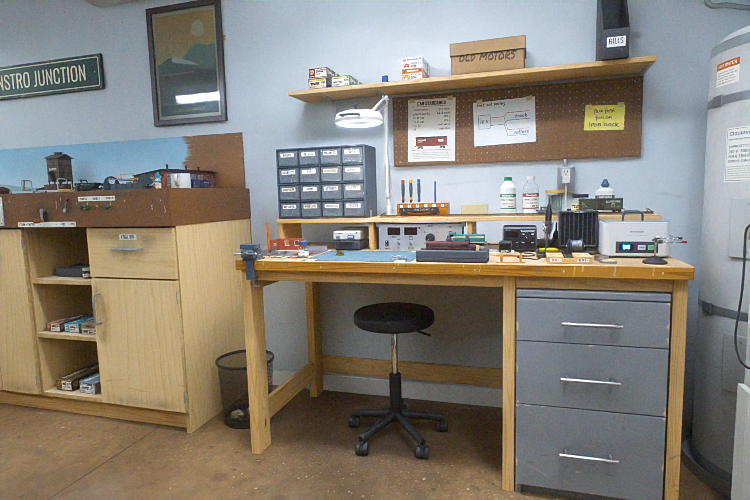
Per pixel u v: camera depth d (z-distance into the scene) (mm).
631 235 1597
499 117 2148
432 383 2403
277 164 2115
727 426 1628
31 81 2900
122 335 2163
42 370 2362
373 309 2024
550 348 1552
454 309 2328
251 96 2512
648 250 1587
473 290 2291
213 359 2288
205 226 2223
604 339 1501
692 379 2063
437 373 2373
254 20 2460
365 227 2130
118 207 2069
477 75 1987
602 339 1503
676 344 1462
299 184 2096
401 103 2268
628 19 1806
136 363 2157
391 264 1664
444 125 2222
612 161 2058
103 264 2148
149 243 2063
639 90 1980
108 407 2312
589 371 1525
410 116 2262
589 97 2036
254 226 2593
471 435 2050
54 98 2888
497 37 2134
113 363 2196
